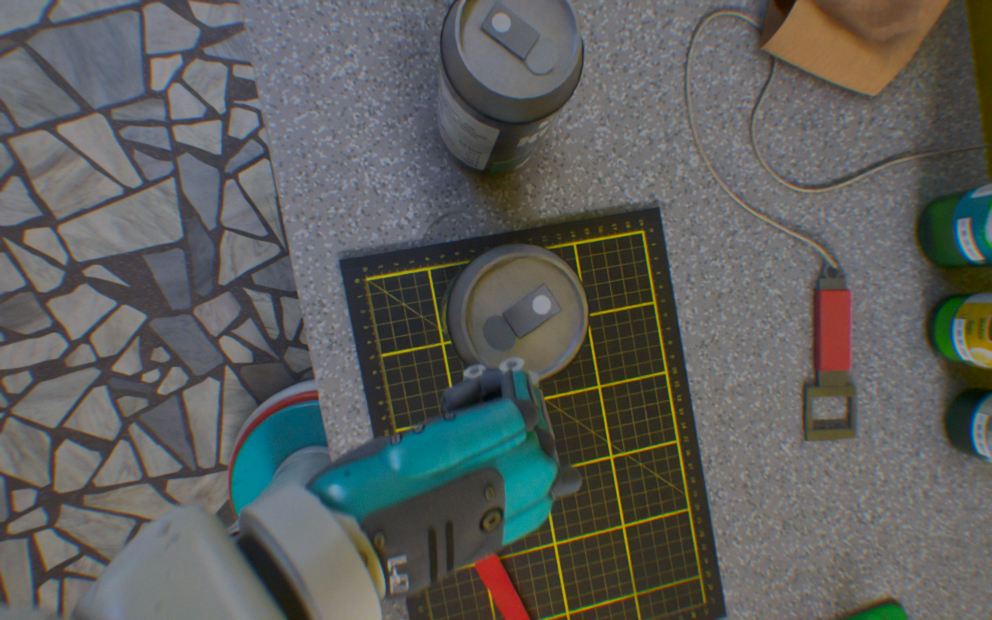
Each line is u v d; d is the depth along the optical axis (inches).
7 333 40.40
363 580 4.26
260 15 11.77
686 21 13.32
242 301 42.95
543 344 8.31
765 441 13.91
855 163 14.14
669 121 13.31
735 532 13.84
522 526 5.80
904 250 14.43
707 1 13.39
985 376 14.93
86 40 40.76
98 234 41.18
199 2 41.96
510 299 8.21
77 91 40.74
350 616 4.15
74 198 40.87
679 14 13.29
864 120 14.16
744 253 13.70
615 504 13.19
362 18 12.11
